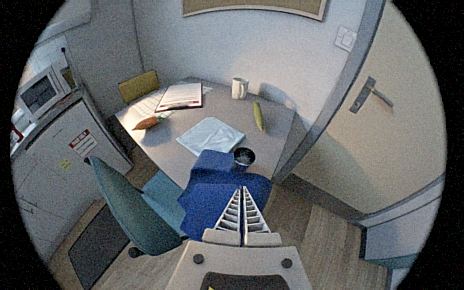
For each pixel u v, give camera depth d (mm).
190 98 534
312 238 701
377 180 392
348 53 237
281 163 857
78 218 505
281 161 844
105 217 635
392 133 243
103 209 674
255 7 294
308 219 819
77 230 433
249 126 430
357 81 276
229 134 387
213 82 711
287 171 854
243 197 139
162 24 552
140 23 605
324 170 648
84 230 471
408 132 168
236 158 268
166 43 674
